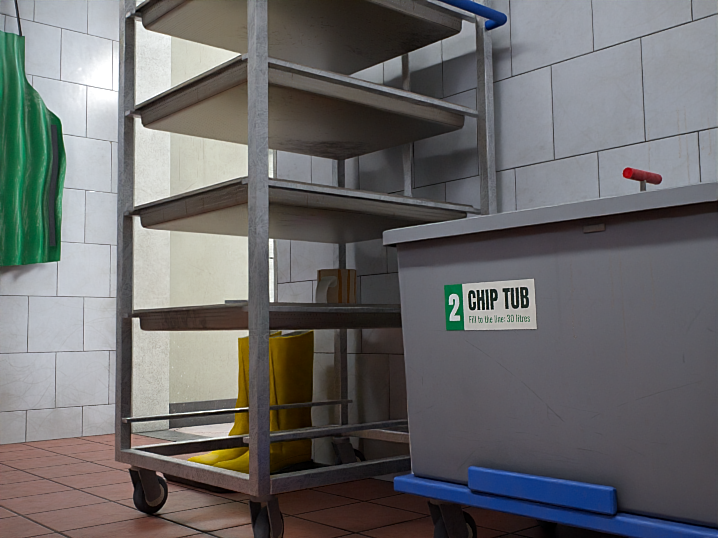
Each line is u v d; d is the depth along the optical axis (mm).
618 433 1034
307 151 1978
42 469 2276
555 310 1107
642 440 1009
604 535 1458
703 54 1455
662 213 992
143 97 3203
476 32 1776
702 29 1459
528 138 1739
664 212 990
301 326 1448
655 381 996
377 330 2071
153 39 3250
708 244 948
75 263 3035
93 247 3086
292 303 1412
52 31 3043
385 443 2031
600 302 1055
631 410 1020
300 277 2326
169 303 3278
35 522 1625
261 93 1357
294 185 1421
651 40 1533
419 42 1845
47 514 1697
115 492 1925
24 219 2898
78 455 2534
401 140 1870
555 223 1108
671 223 983
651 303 1001
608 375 1045
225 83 1473
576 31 1660
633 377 1019
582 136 1638
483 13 1679
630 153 1556
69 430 2975
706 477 948
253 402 1314
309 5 1628
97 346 3068
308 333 2120
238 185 1420
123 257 1708
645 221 1008
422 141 1979
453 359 1246
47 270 2965
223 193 1460
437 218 1691
